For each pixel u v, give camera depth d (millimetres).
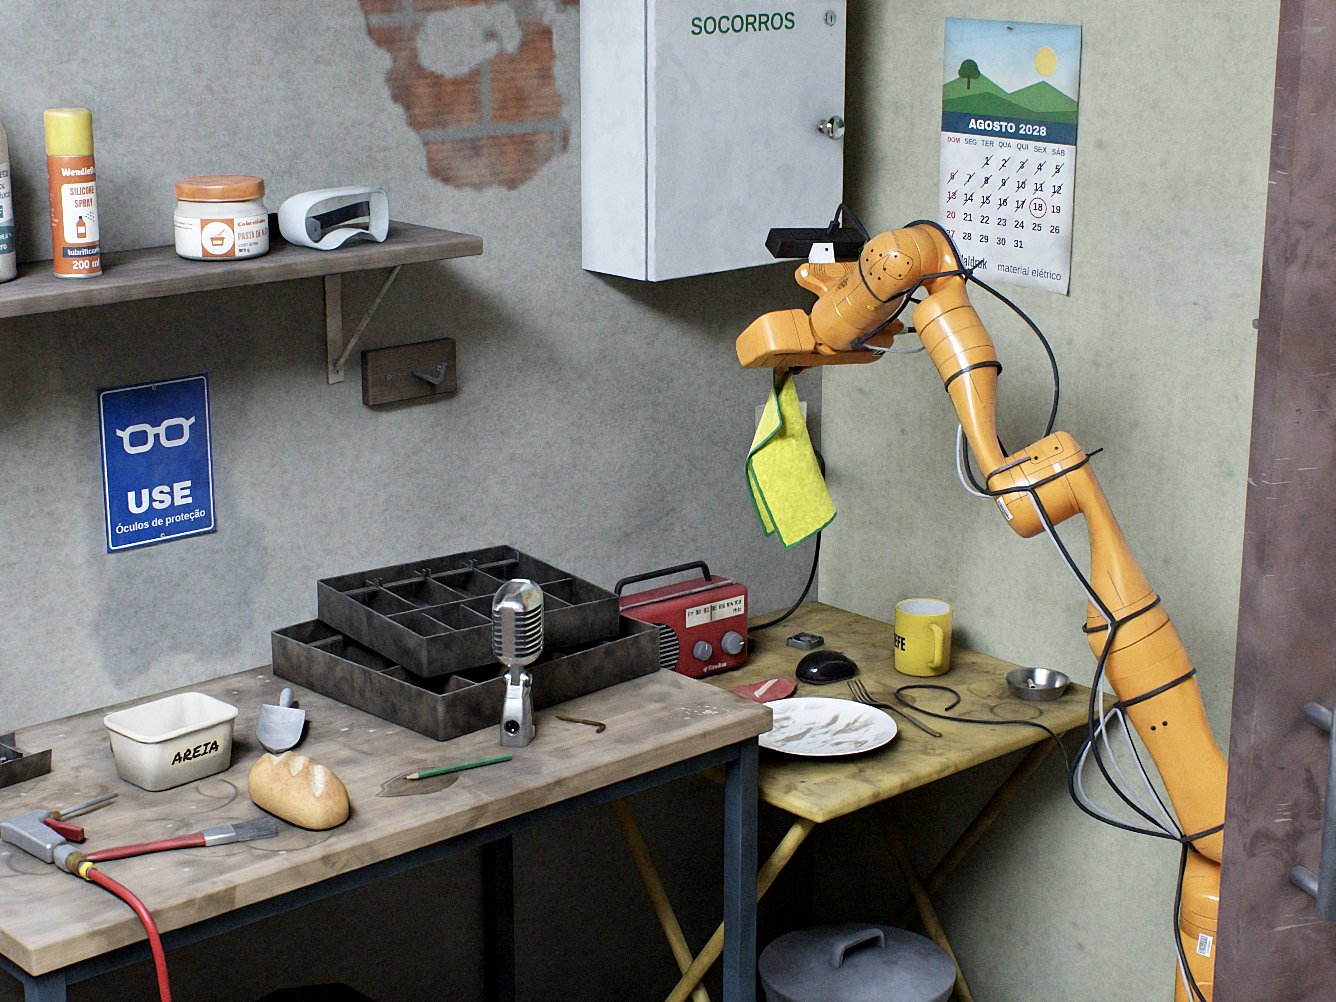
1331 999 2203
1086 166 3134
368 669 2793
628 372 3307
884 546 3542
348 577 2988
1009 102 3208
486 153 3062
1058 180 3168
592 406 3274
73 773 2625
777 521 2966
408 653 2789
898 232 2668
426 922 3256
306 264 2672
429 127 2993
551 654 2883
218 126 2786
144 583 2842
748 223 3198
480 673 2874
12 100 2605
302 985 3130
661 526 3411
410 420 3065
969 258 3311
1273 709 2095
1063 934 3409
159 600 2861
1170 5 2990
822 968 3239
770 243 2846
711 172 3133
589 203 3174
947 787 3533
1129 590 2553
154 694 2875
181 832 2465
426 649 2760
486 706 2757
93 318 2725
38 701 2776
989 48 3217
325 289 2930
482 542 3188
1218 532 3079
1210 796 2557
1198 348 3051
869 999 3170
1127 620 2551
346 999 2827
